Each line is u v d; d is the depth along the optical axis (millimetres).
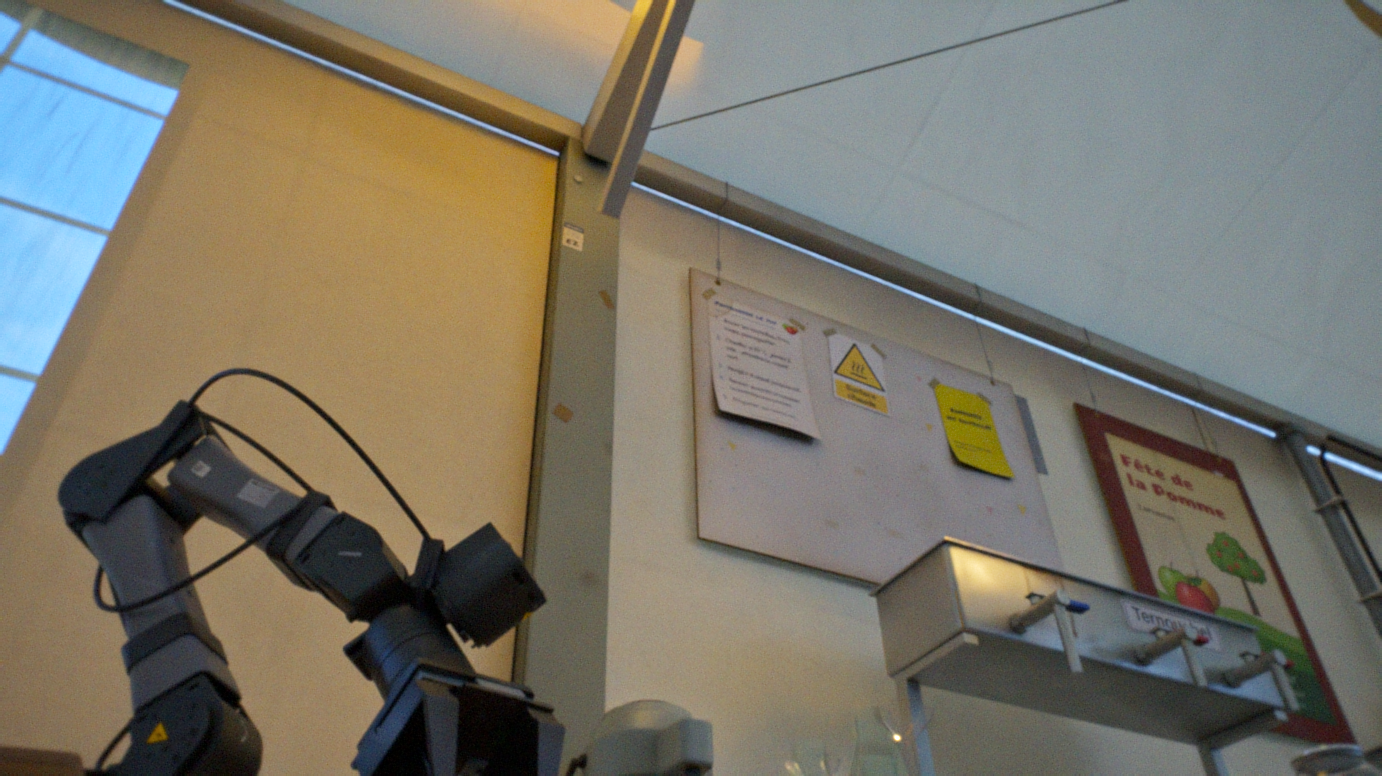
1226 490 2461
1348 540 2519
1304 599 2391
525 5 1906
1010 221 2327
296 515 813
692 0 1733
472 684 677
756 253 2151
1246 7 2120
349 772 1189
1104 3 2073
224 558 785
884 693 1636
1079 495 2204
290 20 1798
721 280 2012
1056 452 2258
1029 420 2272
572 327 1690
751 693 1516
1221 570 2251
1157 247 2431
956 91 2131
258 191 1621
